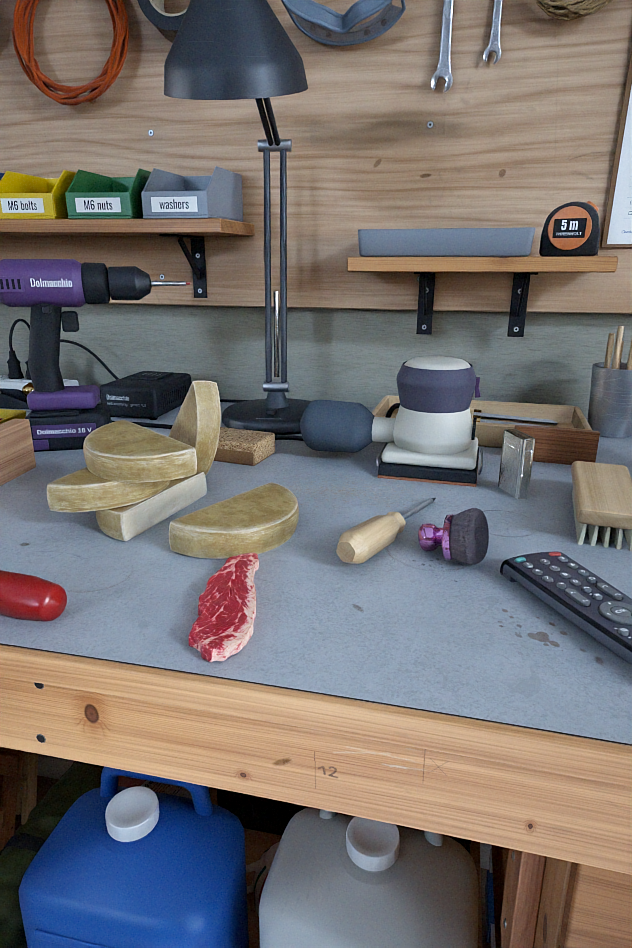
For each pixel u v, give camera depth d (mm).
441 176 923
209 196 871
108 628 441
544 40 845
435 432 718
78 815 797
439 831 410
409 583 503
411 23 873
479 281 956
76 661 406
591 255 821
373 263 840
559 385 1013
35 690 455
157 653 414
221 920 722
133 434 612
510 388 1032
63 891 709
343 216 971
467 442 734
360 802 418
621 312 925
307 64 918
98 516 588
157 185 921
